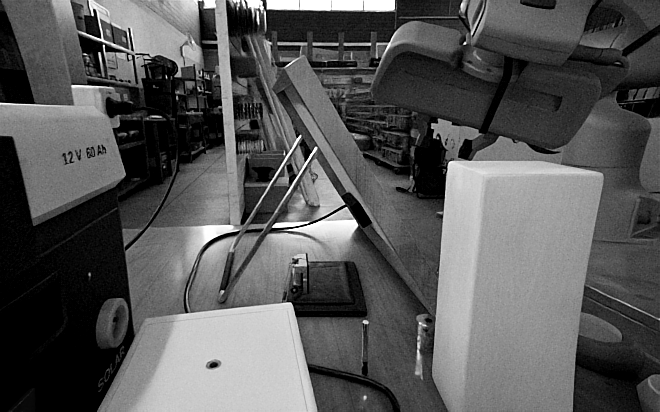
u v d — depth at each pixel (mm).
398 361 394
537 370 296
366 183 372
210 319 281
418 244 715
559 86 349
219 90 12224
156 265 632
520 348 291
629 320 544
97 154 299
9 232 201
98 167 298
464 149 429
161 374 226
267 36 12005
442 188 4288
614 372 387
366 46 12359
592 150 757
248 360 236
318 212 3820
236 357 239
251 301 512
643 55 693
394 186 5016
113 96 734
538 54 274
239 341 255
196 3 11201
